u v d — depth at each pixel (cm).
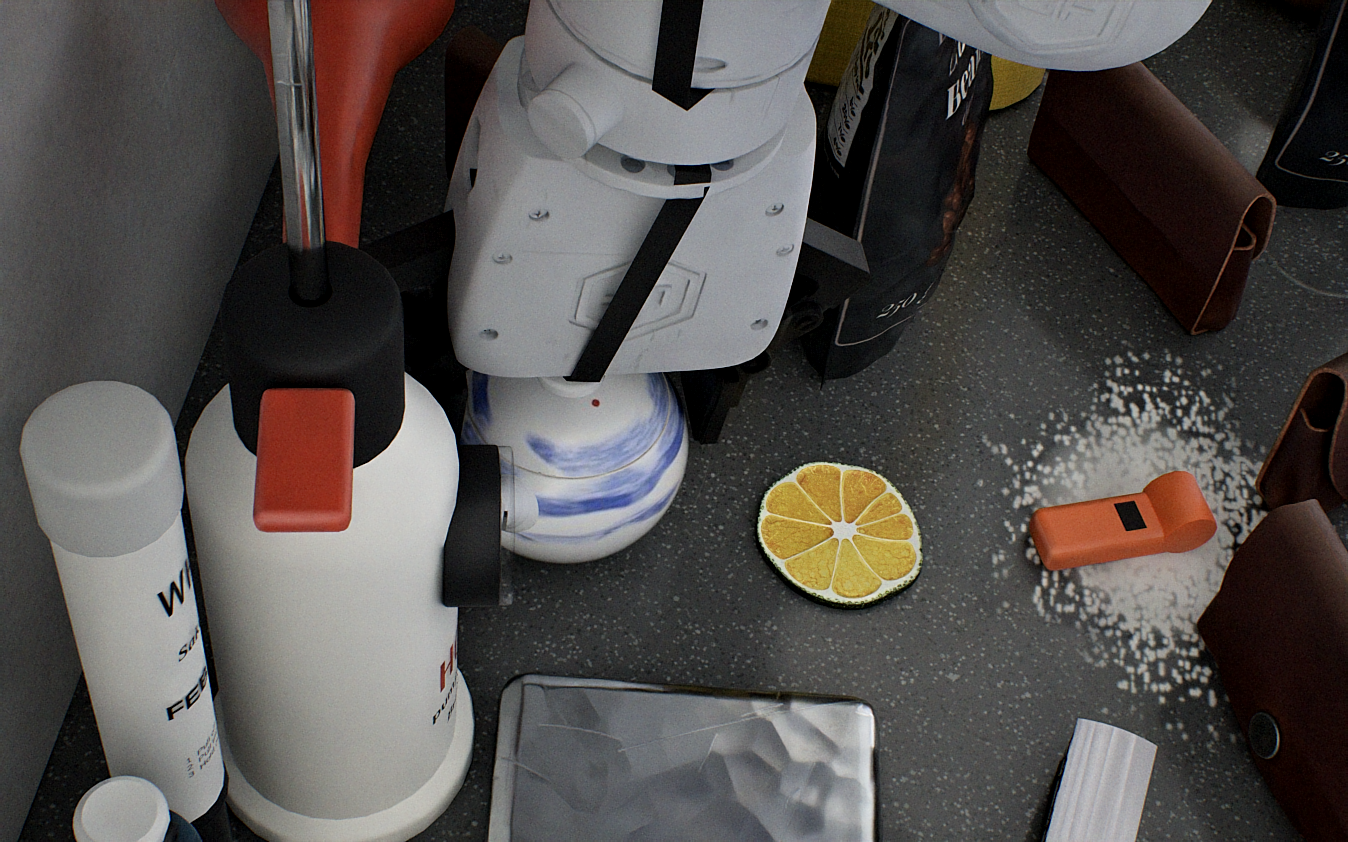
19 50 51.5
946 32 47.0
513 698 64.6
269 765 60.3
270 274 49.1
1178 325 80.5
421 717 59.8
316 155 45.1
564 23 50.7
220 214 73.8
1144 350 79.5
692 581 70.7
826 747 64.5
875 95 66.3
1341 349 80.6
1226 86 89.8
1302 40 92.3
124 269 63.3
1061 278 81.5
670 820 62.4
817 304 64.9
